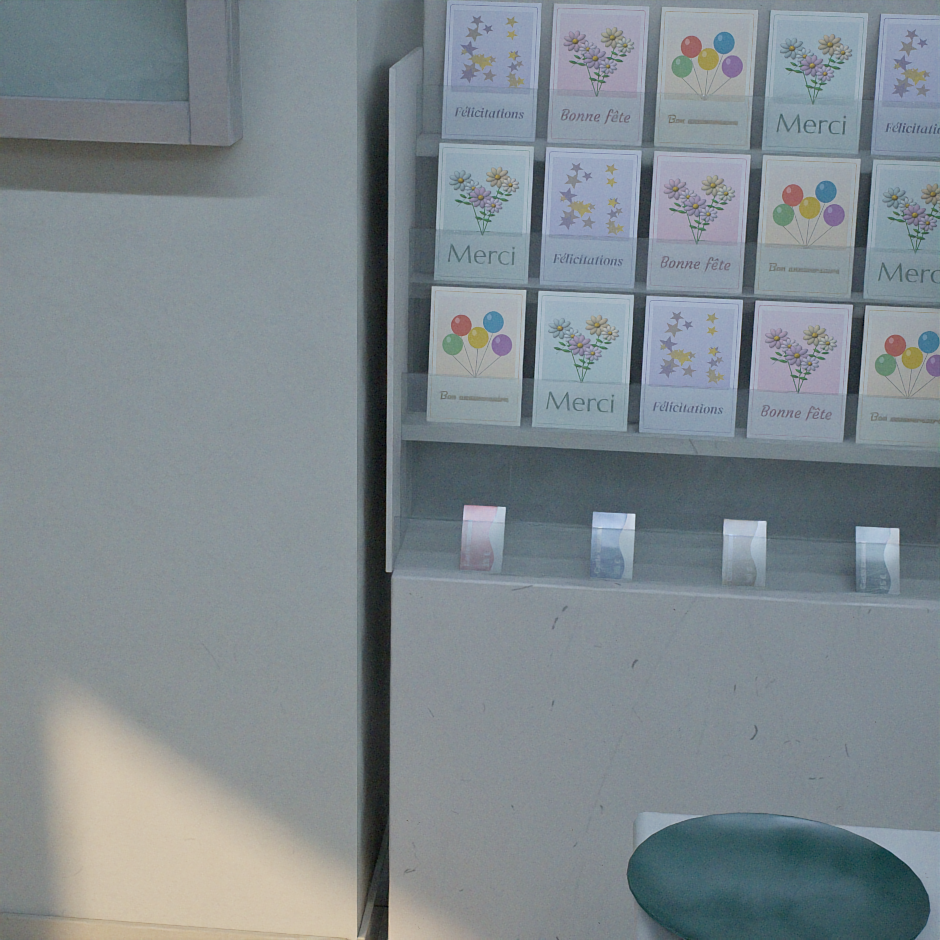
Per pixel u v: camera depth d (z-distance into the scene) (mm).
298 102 1786
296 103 1786
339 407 1904
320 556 1972
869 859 951
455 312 2012
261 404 1912
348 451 1922
